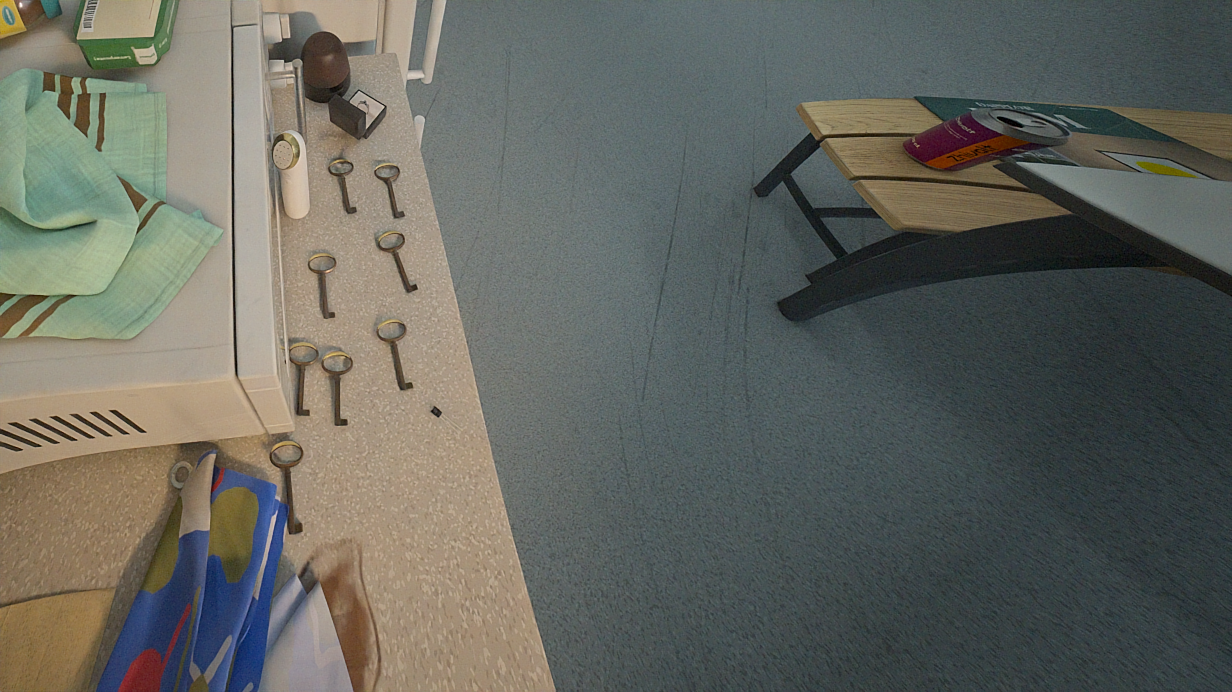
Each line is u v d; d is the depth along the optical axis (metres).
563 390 1.443
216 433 0.601
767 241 1.680
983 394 1.507
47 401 0.450
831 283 1.405
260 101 0.617
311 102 0.937
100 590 0.571
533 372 1.474
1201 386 1.593
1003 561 1.365
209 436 0.610
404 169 0.860
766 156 1.864
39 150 0.555
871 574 1.313
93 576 0.577
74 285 0.473
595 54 2.154
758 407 1.425
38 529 0.597
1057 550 1.391
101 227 0.483
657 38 2.200
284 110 0.927
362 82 0.961
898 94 2.020
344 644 0.548
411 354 0.699
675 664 1.213
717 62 2.121
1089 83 2.077
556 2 2.326
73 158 0.548
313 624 0.546
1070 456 1.474
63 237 0.486
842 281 1.381
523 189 1.812
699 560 1.275
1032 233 1.121
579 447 1.362
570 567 1.248
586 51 2.164
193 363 0.454
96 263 0.480
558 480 1.323
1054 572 1.374
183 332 0.469
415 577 0.568
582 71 2.104
